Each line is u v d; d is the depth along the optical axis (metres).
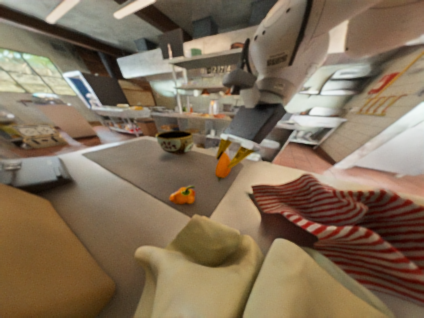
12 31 2.453
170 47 1.262
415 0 0.080
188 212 0.173
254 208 0.187
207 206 0.185
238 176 0.270
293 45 0.112
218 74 2.805
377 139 1.365
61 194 0.201
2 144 1.962
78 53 3.287
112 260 0.120
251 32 1.713
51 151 1.992
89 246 0.131
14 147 2.070
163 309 0.055
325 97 2.376
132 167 0.287
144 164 0.302
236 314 0.056
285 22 0.103
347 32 0.118
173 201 0.174
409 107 1.161
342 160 1.689
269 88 0.154
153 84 4.135
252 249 0.114
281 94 0.155
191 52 1.208
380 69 1.687
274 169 0.306
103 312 0.091
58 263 0.086
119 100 3.379
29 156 1.794
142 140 0.491
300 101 2.600
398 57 1.588
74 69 3.341
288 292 0.056
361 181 1.463
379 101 1.549
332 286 0.066
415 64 1.241
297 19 0.097
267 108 0.167
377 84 1.664
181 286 0.062
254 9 1.775
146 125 2.472
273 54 0.124
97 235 0.142
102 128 3.774
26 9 2.035
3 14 2.007
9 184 0.173
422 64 1.182
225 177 0.260
